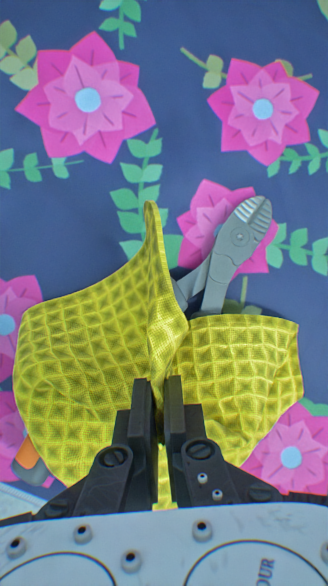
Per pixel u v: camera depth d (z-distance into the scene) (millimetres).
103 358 207
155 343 163
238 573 83
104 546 93
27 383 196
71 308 229
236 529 94
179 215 243
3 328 236
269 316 222
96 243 240
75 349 208
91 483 123
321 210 247
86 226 240
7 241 238
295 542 90
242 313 243
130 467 128
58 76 241
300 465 243
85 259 240
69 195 240
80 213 240
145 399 160
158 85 244
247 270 244
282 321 223
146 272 217
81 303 231
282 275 245
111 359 208
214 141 245
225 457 223
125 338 214
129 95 243
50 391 202
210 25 247
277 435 243
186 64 245
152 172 243
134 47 244
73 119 241
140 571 85
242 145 246
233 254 231
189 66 246
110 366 205
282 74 248
